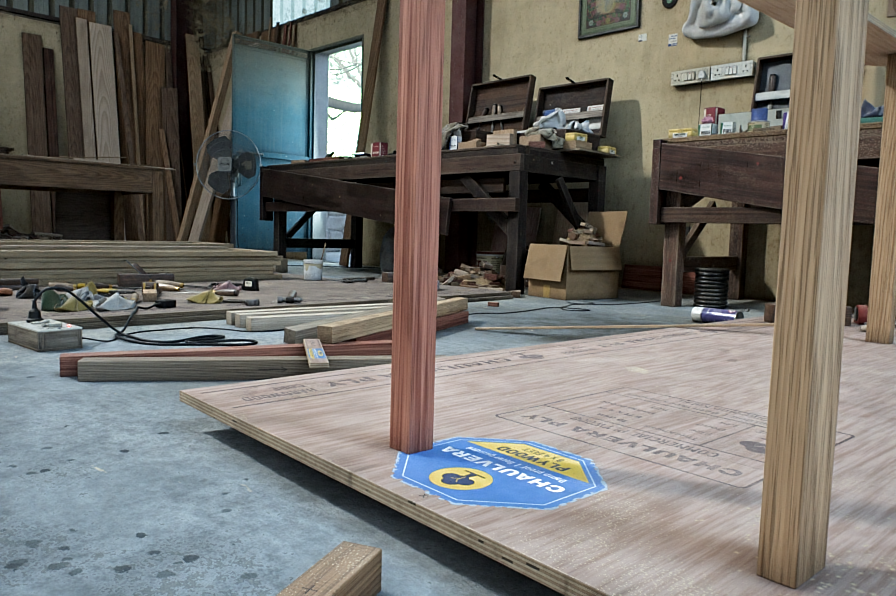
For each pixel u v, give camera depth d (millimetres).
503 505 723
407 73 853
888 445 979
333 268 6089
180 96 8599
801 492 558
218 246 4391
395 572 712
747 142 3266
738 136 3290
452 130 4632
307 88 7240
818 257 543
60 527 792
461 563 735
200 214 7680
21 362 1699
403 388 880
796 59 549
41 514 825
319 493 918
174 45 8467
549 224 5187
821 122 538
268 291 3358
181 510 850
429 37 844
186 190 8748
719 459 896
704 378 1416
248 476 973
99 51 7908
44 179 5305
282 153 7114
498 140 4408
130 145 7884
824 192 538
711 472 845
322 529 809
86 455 1039
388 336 2129
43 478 940
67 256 3371
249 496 901
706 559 615
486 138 4705
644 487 788
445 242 5664
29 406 1301
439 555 752
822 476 582
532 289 3958
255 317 2318
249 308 2668
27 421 1204
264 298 3027
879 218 1981
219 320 2555
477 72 5615
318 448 893
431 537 796
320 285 3799
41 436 1123
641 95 4619
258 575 697
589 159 4449
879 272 1985
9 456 1023
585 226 3943
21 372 1588
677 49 4430
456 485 777
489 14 5518
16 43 7417
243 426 1009
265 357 1615
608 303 3643
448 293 3539
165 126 8364
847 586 573
